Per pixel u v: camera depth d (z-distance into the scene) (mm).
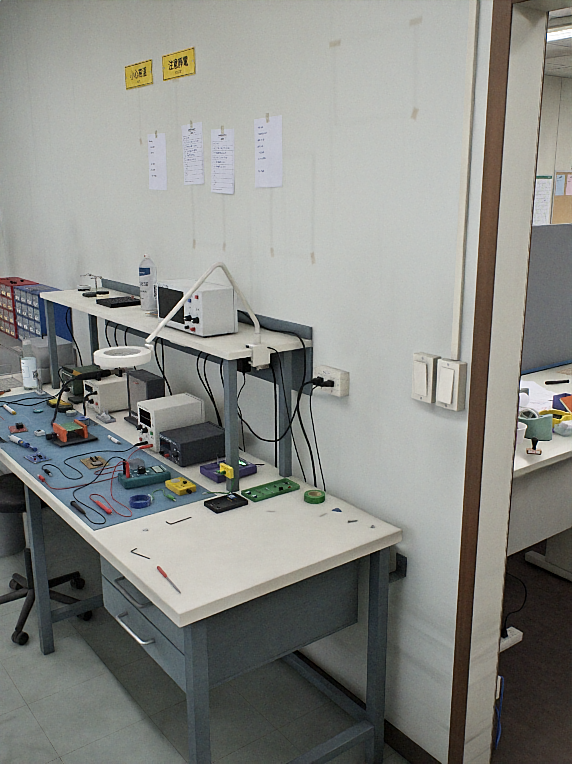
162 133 2880
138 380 2866
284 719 2455
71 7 3358
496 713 2477
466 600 1970
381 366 2101
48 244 4063
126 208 3232
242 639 1907
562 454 2720
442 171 1819
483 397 1818
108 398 3062
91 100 3343
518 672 2683
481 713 2092
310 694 2574
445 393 1871
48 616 2768
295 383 2421
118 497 2254
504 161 1681
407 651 2204
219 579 1788
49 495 2276
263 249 2468
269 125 2337
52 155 3815
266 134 2356
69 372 3194
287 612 1983
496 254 1731
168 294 2482
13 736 2387
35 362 3427
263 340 2319
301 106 2201
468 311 1823
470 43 1682
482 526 1914
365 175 2033
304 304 2338
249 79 2383
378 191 2003
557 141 7766
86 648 2836
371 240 2054
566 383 3659
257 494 2267
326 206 2182
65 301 3128
